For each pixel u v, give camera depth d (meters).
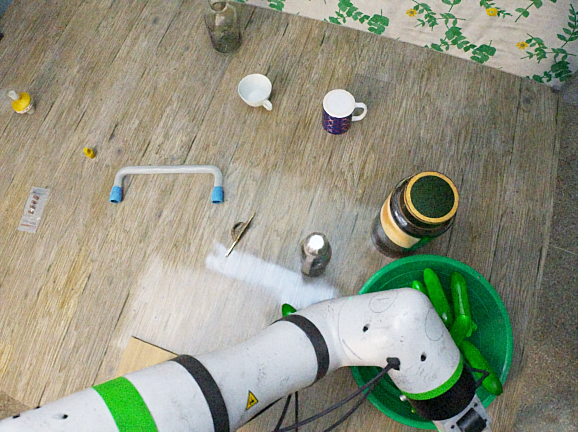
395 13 1.046
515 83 1.085
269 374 0.470
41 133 1.105
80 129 1.102
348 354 0.538
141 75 1.144
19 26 1.235
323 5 1.108
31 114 1.127
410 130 1.054
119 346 0.927
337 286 0.946
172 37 1.179
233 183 1.032
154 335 0.931
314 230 0.988
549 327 1.618
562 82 1.043
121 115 1.108
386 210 0.789
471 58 1.100
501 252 0.950
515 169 1.010
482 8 0.926
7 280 0.984
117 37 1.191
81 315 0.951
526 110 1.059
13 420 0.314
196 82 1.127
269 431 0.860
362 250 0.968
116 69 1.155
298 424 0.481
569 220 1.748
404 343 0.476
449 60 1.114
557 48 0.944
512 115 1.056
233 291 0.954
